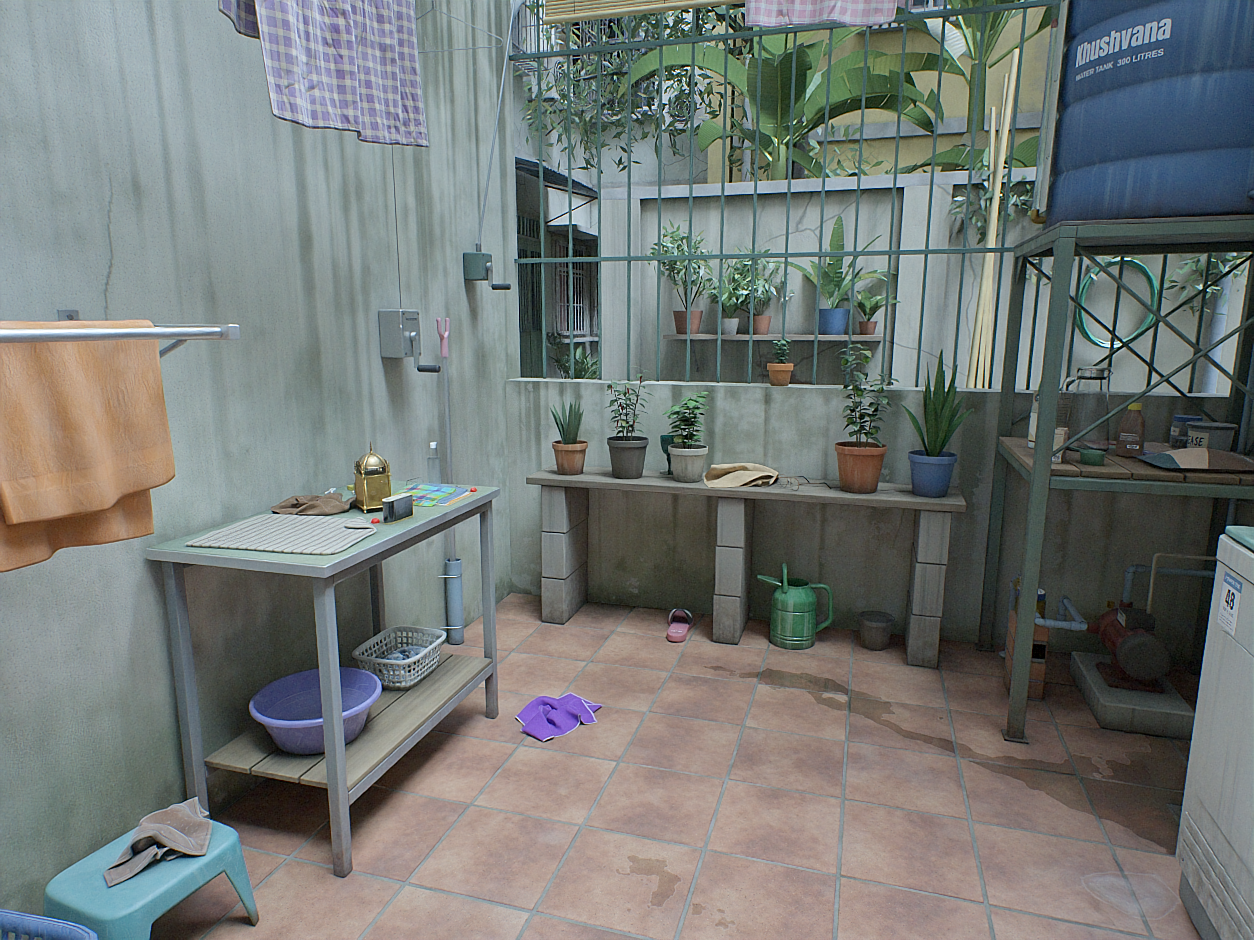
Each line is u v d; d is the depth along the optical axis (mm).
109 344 1363
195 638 1900
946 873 1790
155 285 1741
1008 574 2985
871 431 2825
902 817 1989
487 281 3219
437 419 2905
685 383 3265
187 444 1845
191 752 1836
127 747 1741
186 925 1639
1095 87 2161
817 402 3071
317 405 2269
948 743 2335
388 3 1908
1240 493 2079
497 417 3375
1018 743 2337
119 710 1717
